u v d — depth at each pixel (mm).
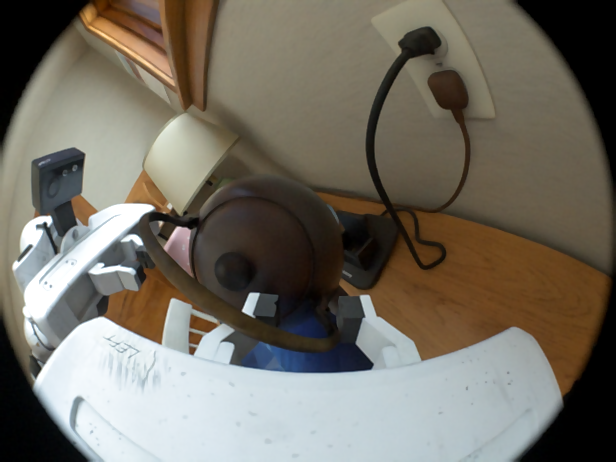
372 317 76
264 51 187
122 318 960
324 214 136
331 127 284
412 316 202
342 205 428
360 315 78
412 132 186
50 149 367
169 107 783
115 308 917
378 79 150
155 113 753
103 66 412
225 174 1051
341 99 212
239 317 61
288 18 120
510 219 153
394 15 69
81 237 109
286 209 118
